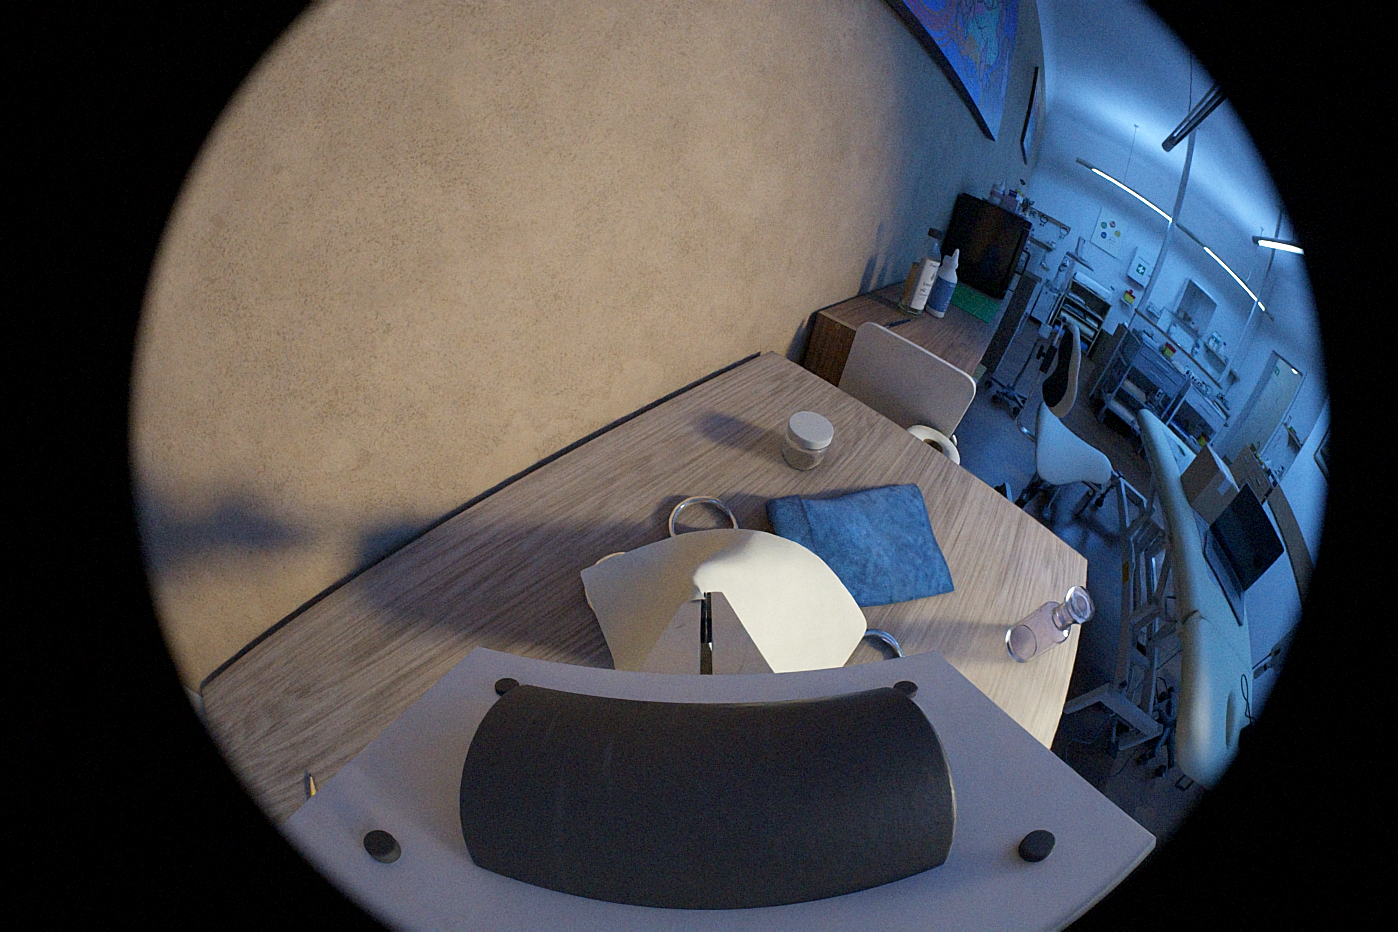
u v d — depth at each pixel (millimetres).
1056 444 967
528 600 300
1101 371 2576
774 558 272
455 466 342
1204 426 2541
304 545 209
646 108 274
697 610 161
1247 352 1566
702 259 457
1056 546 406
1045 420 990
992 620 326
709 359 589
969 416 2003
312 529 215
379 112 117
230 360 103
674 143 322
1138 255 2631
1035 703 246
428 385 277
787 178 473
